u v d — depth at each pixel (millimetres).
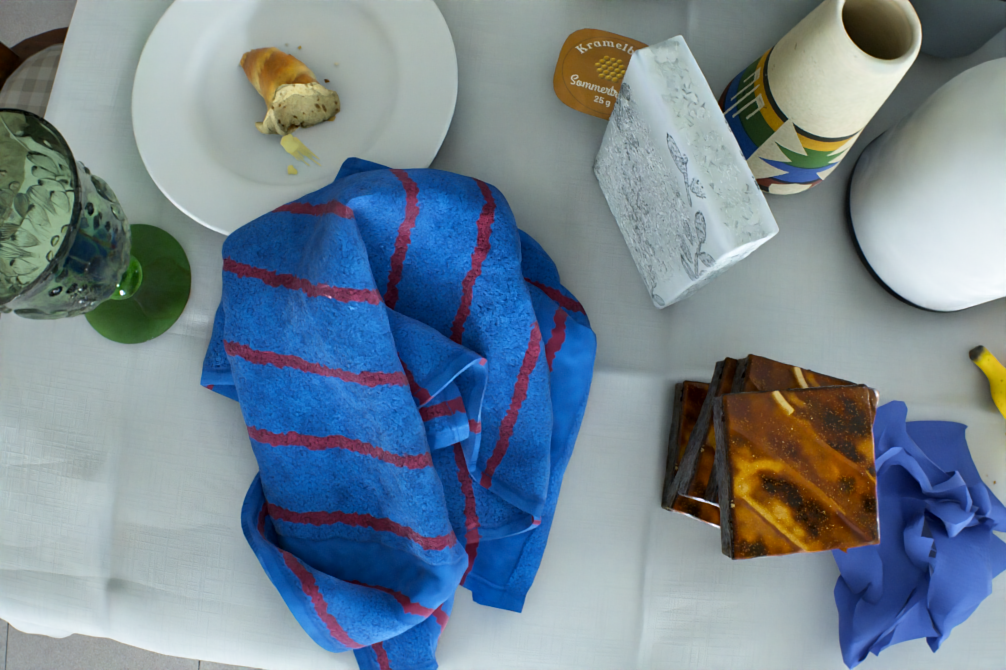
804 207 488
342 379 410
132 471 448
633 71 345
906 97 504
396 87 477
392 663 429
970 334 479
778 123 418
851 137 415
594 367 467
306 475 423
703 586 449
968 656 446
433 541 405
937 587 418
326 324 400
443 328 440
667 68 336
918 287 445
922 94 505
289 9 489
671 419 463
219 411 456
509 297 420
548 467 433
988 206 355
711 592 449
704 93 335
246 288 425
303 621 400
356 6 484
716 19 507
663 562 451
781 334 474
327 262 396
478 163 485
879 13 369
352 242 392
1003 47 515
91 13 494
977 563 415
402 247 428
